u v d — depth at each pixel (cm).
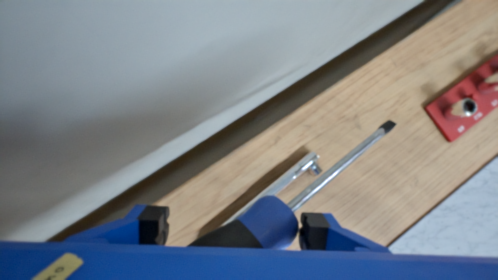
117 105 11.3
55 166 13.0
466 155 30.1
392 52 30.9
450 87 31.1
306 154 27.3
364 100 29.6
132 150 18.0
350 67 57.3
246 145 27.5
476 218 28.8
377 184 28.4
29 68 6.9
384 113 29.7
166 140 20.8
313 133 28.4
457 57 31.8
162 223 11.6
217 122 26.2
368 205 28.0
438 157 29.6
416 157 29.3
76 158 13.6
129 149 17.4
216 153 49.4
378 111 29.6
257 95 26.2
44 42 6.5
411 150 29.4
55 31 6.4
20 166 11.0
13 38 5.9
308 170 27.8
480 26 32.8
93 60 8.0
